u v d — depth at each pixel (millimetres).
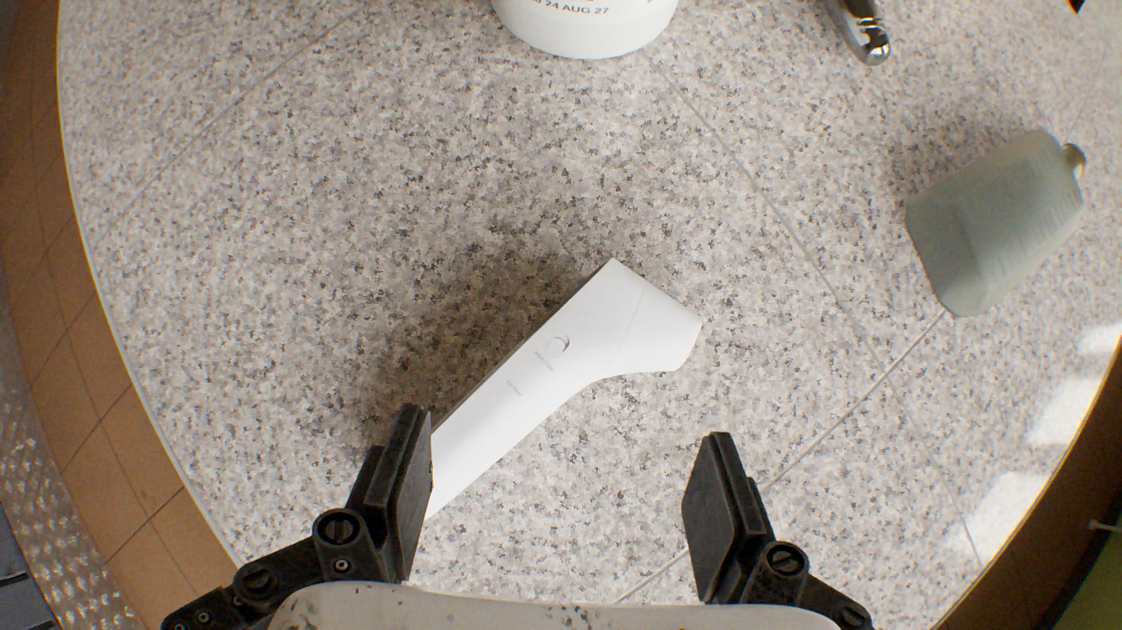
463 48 232
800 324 225
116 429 1047
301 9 232
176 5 232
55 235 1082
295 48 230
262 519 210
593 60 233
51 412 1037
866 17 209
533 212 225
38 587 687
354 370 217
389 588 76
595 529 215
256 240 221
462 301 221
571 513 215
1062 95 248
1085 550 1083
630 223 226
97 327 1067
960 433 223
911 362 225
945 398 224
